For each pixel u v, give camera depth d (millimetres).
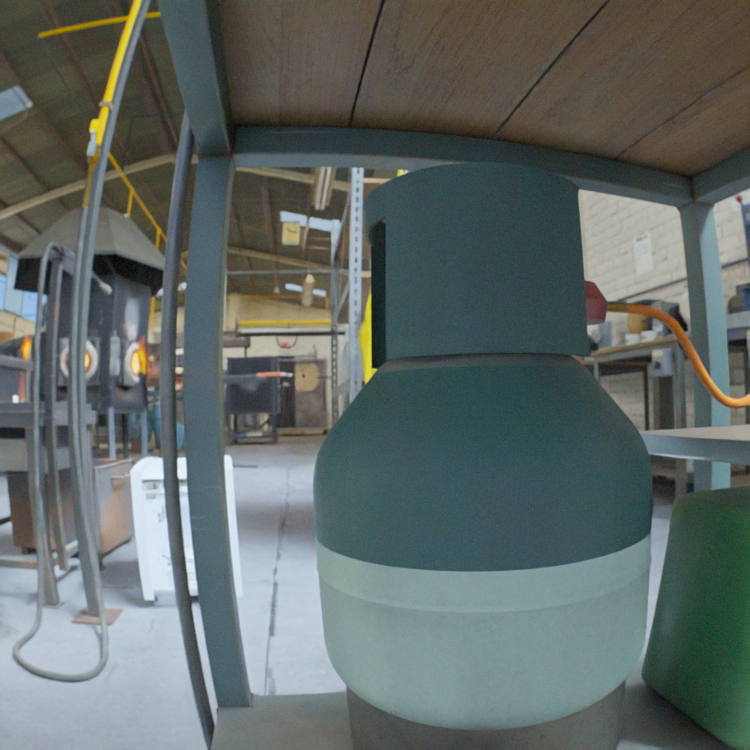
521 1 370
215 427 541
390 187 445
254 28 377
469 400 399
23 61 4979
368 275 1933
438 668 366
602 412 426
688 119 555
